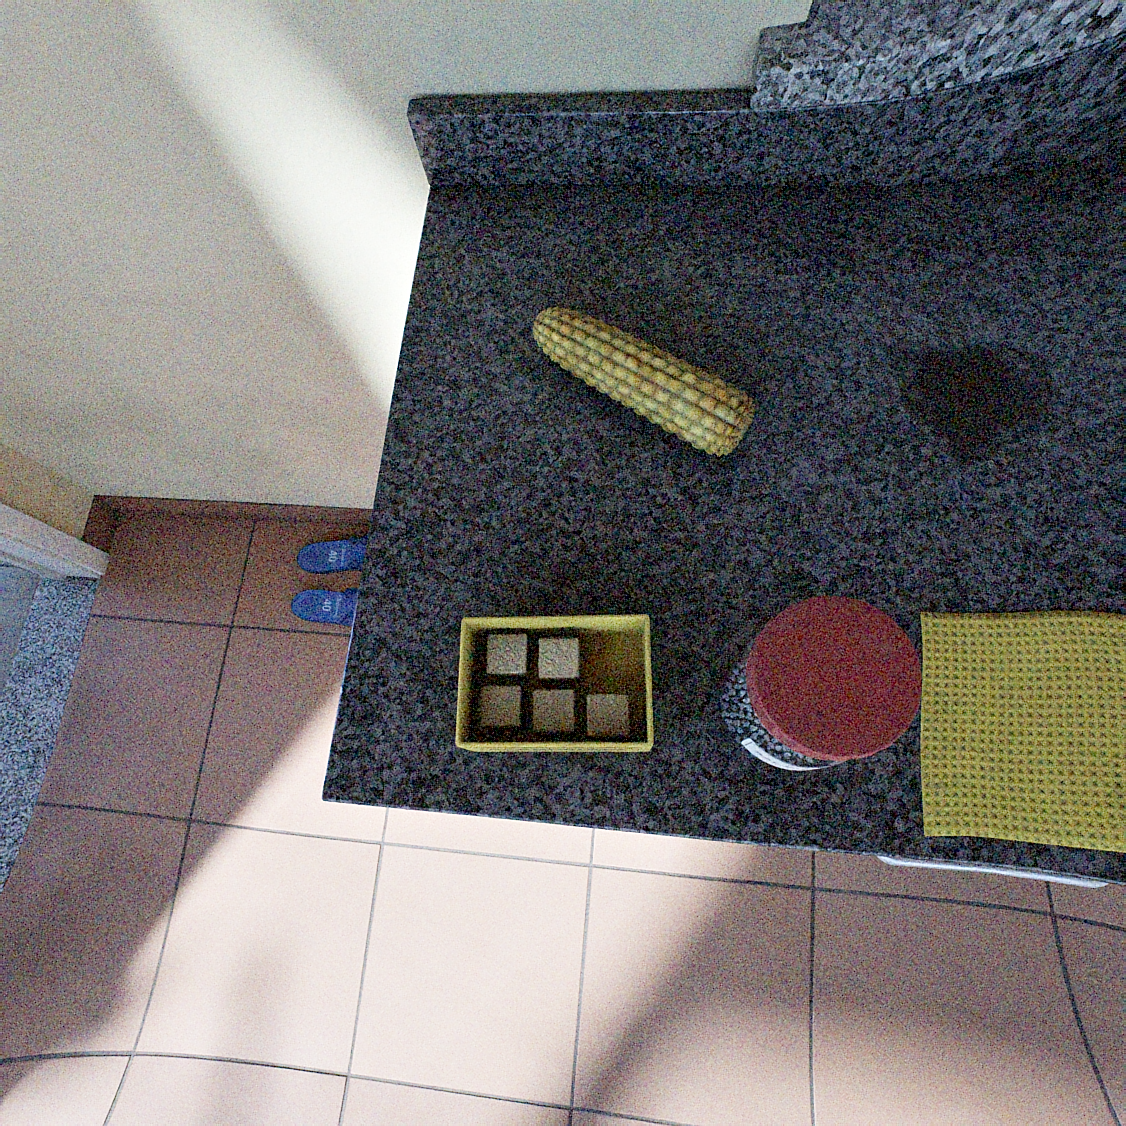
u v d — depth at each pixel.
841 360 0.533
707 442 0.493
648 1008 1.223
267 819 1.377
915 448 0.508
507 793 0.469
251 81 0.572
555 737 0.473
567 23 0.503
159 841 1.385
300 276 0.787
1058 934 1.198
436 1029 1.246
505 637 0.470
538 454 0.536
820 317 0.545
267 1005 1.283
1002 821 0.434
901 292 0.545
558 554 0.512
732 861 1.276
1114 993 1.174
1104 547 0.476
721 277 0.564
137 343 0.944
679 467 0.522
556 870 1.301
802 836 0.444
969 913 1.216
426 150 0.581
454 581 0.514
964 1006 1.180
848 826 0.443
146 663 1.493
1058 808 0.433
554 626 0.470
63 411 1.158
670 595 0.496
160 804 1.405
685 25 0.498
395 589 0.517
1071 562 0.475
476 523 0.525
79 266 0.808
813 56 0.486
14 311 0.910
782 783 0.454
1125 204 0.544
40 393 1.107
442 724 0.486
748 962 1.228
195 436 1.204
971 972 1.191
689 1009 1.217
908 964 1.203
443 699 0.491
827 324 0.543
